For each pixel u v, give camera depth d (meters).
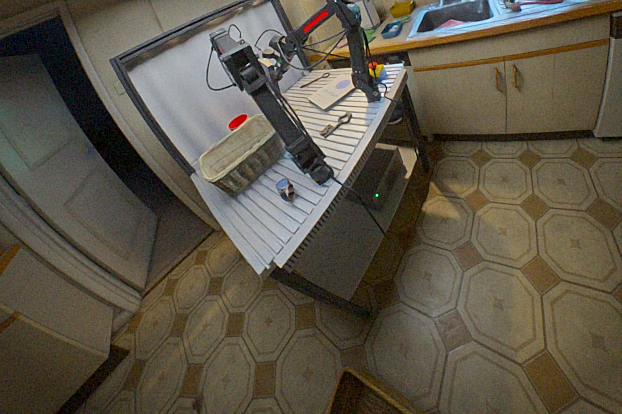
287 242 0.342
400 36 1.148
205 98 0.881
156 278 0.738
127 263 0.706
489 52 0.819
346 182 0.479
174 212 1.376
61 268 0.404
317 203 0.431
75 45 0.804
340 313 0.489
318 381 0.273
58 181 0.669
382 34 1.206
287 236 0.356
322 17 0.717
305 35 0.766
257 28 1.170
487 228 0.588
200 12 1.481
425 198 0.914
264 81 0.538
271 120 0.509
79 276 0.440
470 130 1.023
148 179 2.019
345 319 0.460
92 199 0.822
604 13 0.437
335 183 0.477
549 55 0.635
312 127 0.770
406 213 0.880
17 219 0.369
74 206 0.669
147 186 1.866
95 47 0.900
